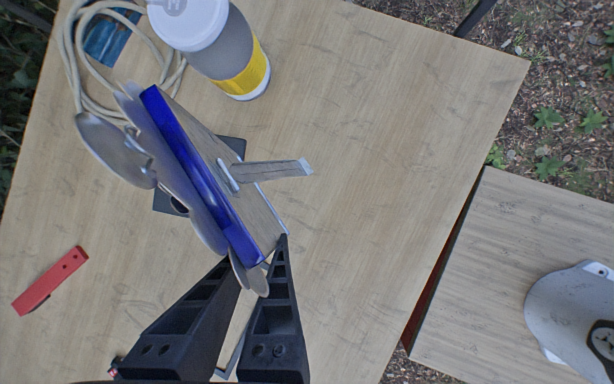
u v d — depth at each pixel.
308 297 0.330
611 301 0.313
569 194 0.378
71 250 0.366
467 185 0.295
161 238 0.355
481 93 0.288
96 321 0.378
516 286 0.396
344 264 0.321
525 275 0.393
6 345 0.404
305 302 0.331
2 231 0.392
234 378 0.352
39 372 0.398
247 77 0.255
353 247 0.318
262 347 0.083
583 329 0.315
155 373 0.082
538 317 0.373
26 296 0.367
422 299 0.448
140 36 0.324
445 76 0.292
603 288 0.332
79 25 0.314
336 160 0.315
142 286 0.363
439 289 0.412
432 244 0.305
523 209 0.388
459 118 0.292
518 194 0.388
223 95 0.330
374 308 0.319
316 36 0.309
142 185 0.063
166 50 0.337
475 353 0.410
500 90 0.285
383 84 0.302
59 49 0.335
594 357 0.302
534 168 0.961
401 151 0.303
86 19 0.313
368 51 0.302
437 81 0.293
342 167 0.314
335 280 0.324
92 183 0.365
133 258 0.363
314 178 0.320
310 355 0.334
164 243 0.354
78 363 0.387
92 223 0.369
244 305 0.343
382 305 0.317
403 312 0.314
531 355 0.398
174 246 0.353
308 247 0.326
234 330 0.347
